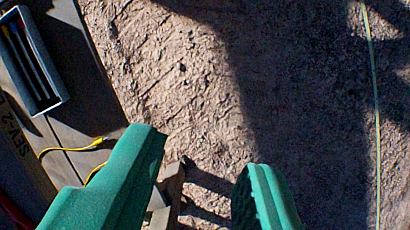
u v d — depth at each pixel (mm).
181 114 882
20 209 266
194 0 752
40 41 550
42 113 586
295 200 988
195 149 926
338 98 831
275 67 811
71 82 597
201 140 912
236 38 786
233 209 76
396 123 855
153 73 836
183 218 1043
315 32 765
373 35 754
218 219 1037
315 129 879
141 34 794
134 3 761
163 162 943
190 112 878
